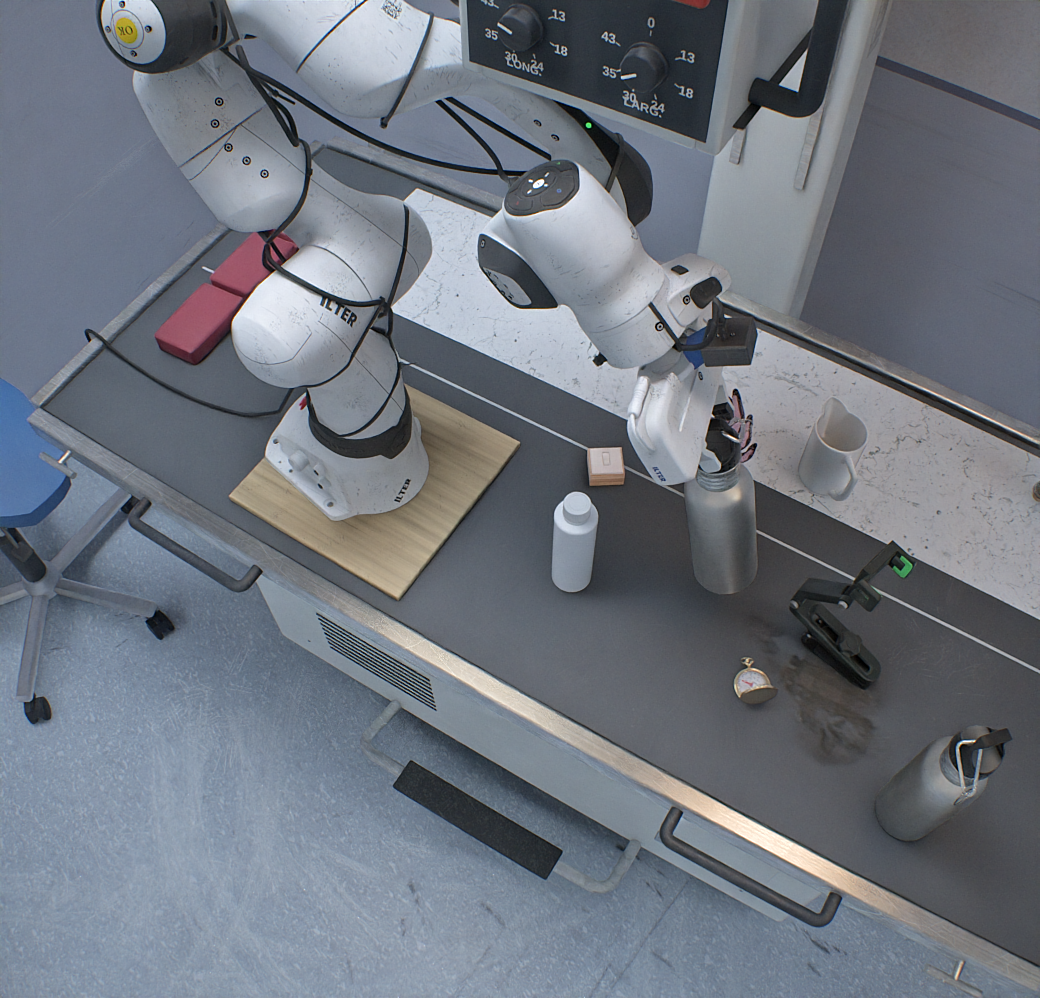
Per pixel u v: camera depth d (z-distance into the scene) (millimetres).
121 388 1393
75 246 2139
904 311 1752
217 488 1298
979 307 1649
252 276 1467
